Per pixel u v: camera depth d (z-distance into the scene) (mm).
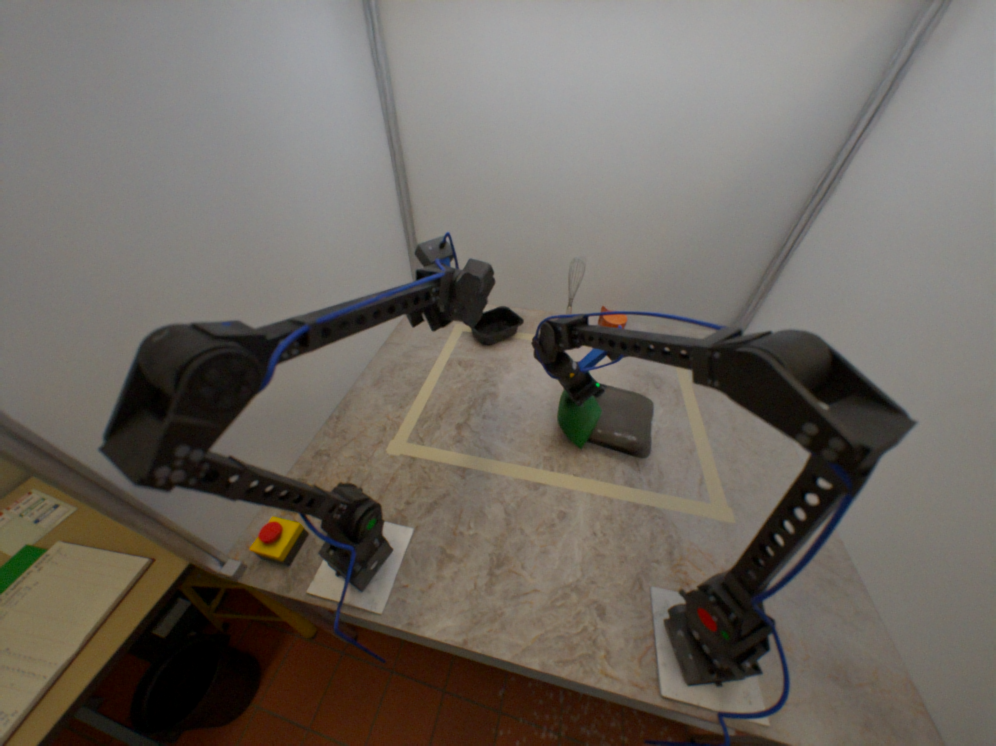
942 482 562
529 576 677
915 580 579
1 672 629
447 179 1123
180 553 586
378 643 1267
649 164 974
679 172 971
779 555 388
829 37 748
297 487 449
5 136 359
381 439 920
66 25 388
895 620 600
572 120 946
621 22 802
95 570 755
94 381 459
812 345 327
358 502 582
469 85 944
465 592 657
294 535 690
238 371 307
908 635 577
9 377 386
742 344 348
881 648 594
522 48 870
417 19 877
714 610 475
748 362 332
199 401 288
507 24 846
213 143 561
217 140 567
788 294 1013
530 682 1187
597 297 1288
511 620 624
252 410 716
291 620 1179
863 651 591
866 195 794
